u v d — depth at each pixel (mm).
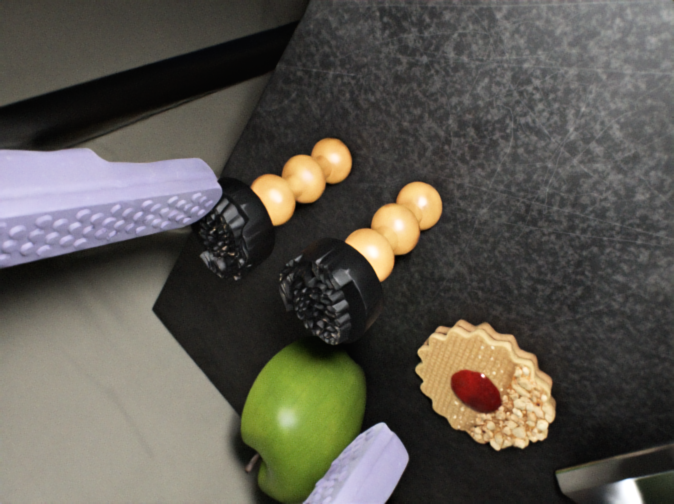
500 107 169
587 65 149
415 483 306
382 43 183
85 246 111
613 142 154
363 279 144
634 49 140
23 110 354
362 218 229
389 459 117
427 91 182
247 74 524
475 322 219
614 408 199
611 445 208
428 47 174
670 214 154
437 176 196
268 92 226
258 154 249
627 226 163
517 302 202
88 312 397
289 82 217
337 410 239
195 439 396
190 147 526
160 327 422
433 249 214
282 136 234
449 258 211
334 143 207
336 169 208
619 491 197
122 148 482
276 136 236
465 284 213
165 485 370
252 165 256
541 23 150
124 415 377
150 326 418
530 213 181
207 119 557
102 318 401
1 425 335
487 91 169
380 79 190
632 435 200
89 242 110
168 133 520
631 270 169
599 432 209
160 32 580
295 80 214
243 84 614
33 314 376
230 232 159
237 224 158
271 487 242
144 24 573
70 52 502
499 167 179
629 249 167
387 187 213
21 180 89
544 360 208
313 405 233
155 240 456
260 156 249
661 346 176
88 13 537
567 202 171
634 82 144
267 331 323
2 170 87
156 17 588
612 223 166
